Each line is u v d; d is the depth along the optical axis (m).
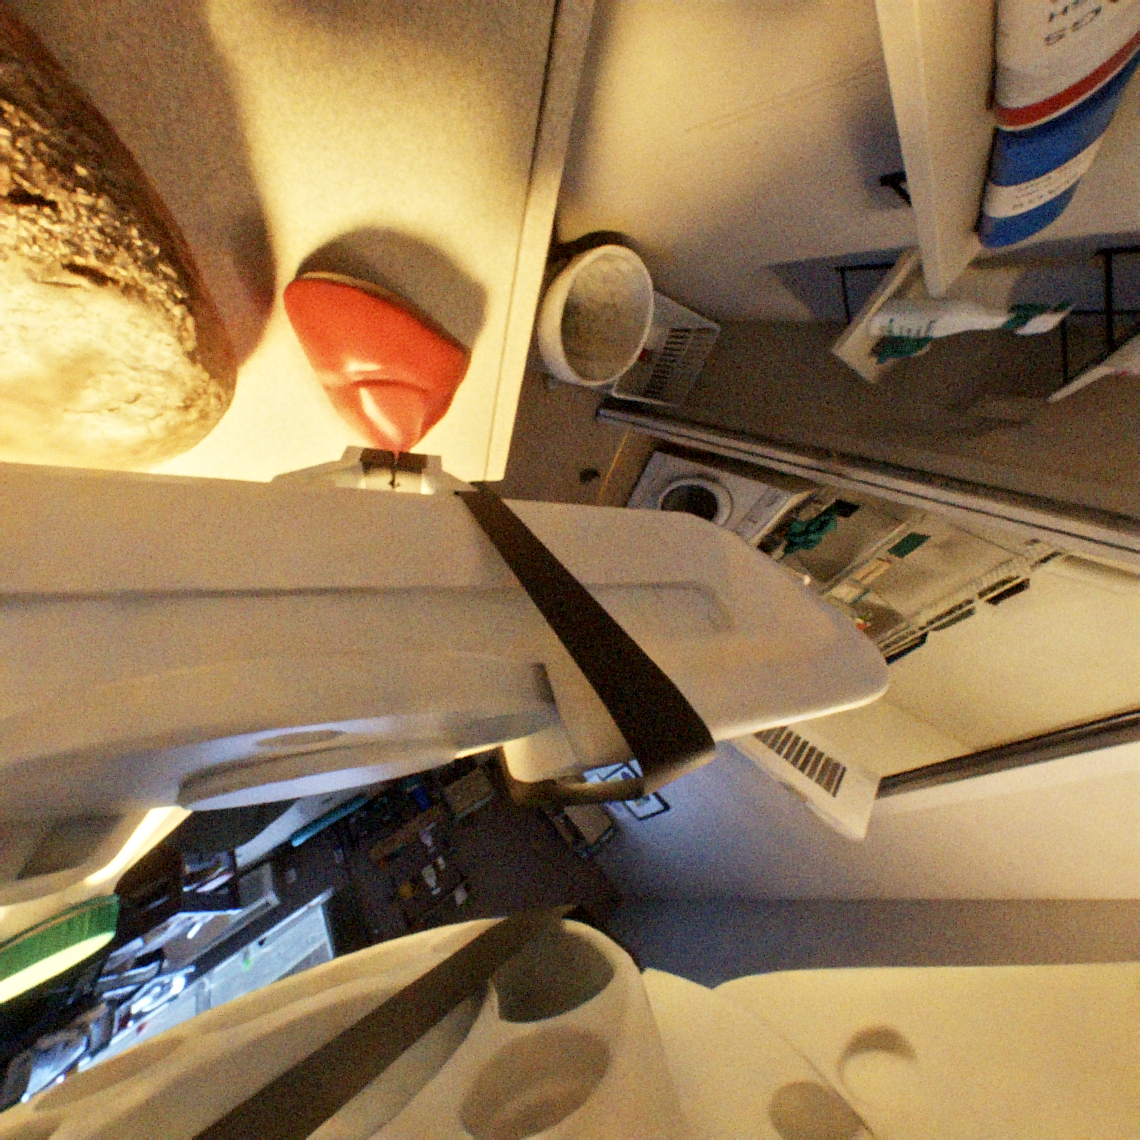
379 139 0.141
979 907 1.204
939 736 1.891
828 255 0.669
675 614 0.066
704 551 0.086
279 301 0.156
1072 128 0.267
